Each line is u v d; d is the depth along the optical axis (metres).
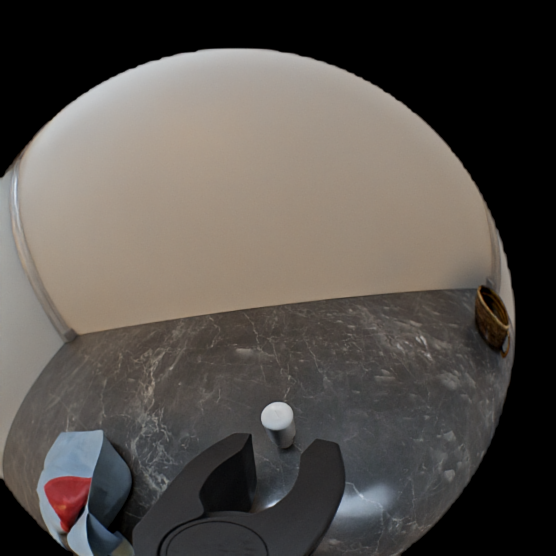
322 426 0.183
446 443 0.095
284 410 0.147
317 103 0.139
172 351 0.362
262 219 0.291
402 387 0.176
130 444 0.221
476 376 0.114
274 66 0.083
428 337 0.206
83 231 0.353
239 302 0.397
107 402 0.297
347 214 0.252
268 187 0.257
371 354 0.229
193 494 0.073
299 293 0.358
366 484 0.117
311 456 0.095
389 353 0.218
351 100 0.108
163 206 0.302
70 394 0.344
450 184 0.118
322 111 0.149
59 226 0.349
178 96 0.156
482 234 0.119
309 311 0.340
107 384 0.338
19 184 0.223
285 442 0.153
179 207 0.300
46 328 0.542
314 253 0.306
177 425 0.233
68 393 0.349
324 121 0.162
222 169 0.250
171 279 0.395
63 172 0.247
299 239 0.298
